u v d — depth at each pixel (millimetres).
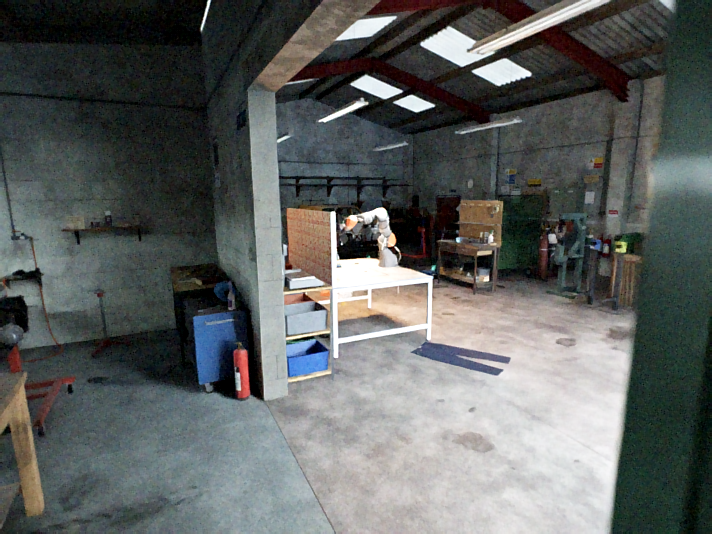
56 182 4718
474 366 4240
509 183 11284
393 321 5780
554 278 8607
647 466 474
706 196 389
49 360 4493
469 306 6520
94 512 2328
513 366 4249
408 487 2508
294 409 3430
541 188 10370
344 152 14453
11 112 4443
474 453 2832
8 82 4390
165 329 5507
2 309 2892
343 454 2831
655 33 6883
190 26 4938
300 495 2448
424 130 14555
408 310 6321
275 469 2682
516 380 3931
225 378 3713
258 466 2712
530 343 4896
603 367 4209
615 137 8403
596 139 8982
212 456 2820
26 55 4420
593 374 4048
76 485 2547
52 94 4572
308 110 13632
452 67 9639
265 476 2616
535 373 4080
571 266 9805
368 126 14700
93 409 3453
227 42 3660
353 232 10247
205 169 5408
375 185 14712
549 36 6980
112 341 4832
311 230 4753
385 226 5253
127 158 4993
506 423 3198
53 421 3274
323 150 14093
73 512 2329
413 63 9842
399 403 3515
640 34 7005
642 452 477
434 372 4120
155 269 5334
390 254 5486
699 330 404
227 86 3847
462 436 3031
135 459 2794
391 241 5421
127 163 5002
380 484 2536
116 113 4869
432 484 2533
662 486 448
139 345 4924
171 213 5312
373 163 15033
